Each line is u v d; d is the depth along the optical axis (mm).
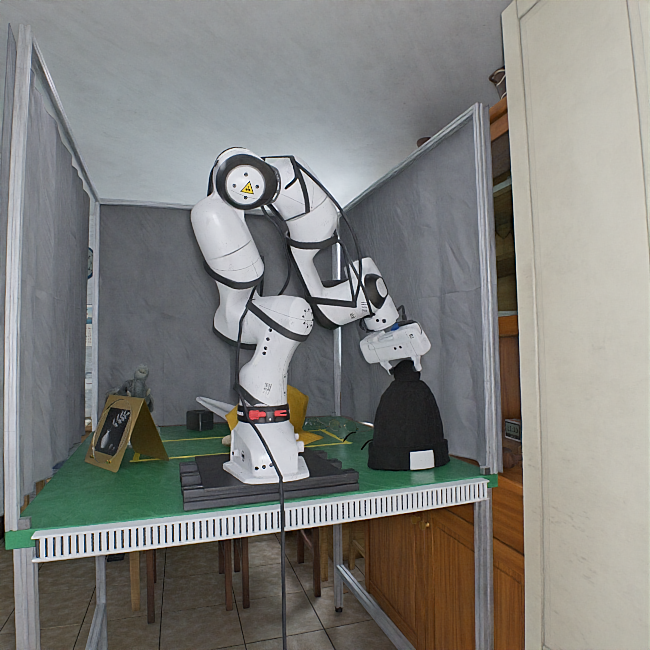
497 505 1219
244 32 1371
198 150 2205
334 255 2169
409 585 1698
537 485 970
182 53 1463
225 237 939
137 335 1904
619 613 774
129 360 1886
